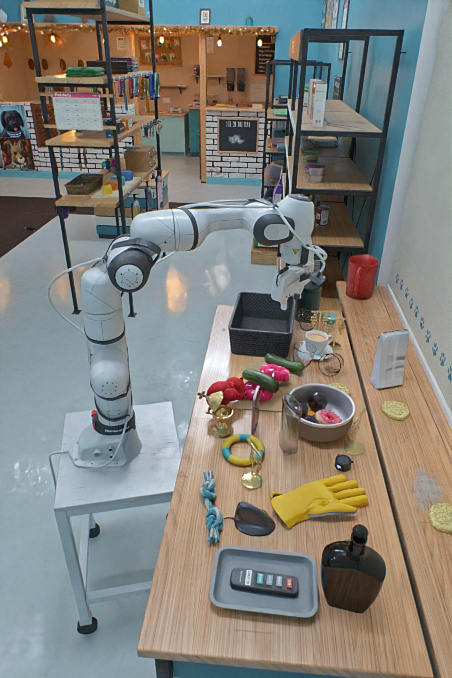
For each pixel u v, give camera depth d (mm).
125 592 1688
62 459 1596
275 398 1689
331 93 5003
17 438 2647
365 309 2308
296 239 1356
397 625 1029
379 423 1597
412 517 1274
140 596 1893
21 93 9575
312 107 2709
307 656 973
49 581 1940
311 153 2993
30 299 4111
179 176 8219
